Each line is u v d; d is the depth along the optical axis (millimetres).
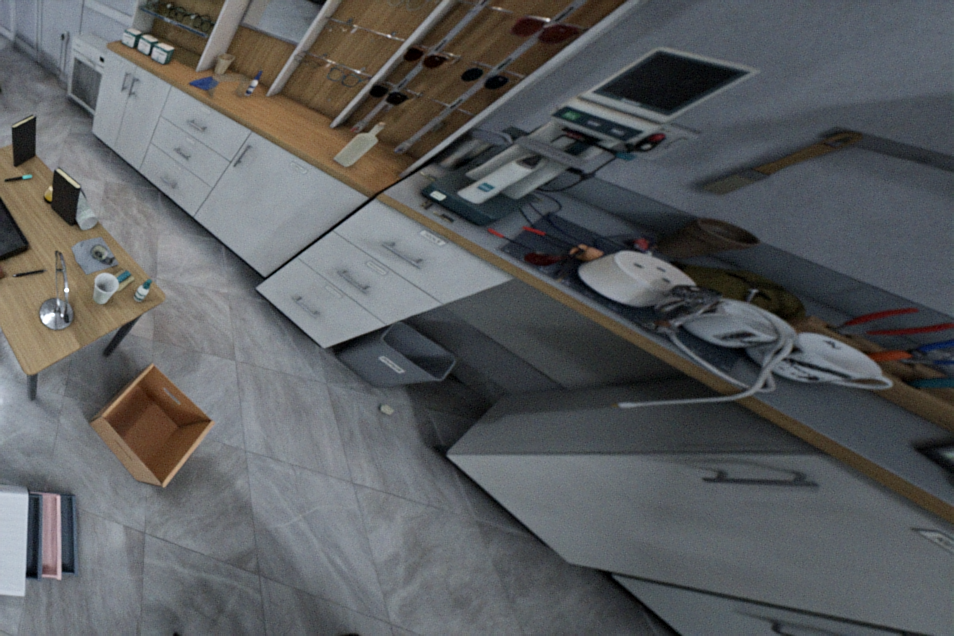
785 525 753
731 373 744
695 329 789
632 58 925
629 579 1067
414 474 1345
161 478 1128
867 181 753
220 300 1862
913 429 668
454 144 1168
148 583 1183
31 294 1088
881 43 697
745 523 796
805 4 739
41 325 1019
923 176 710
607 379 1160
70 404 1558
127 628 1119
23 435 1486
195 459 1405
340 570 1184
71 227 1262
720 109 855
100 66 2637
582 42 867
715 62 687
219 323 1777
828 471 688
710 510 831
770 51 784
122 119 2373
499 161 1026
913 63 682
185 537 1254
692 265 898
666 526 902
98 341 1742
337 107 1528
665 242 935
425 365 1445
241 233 1866
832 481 689
